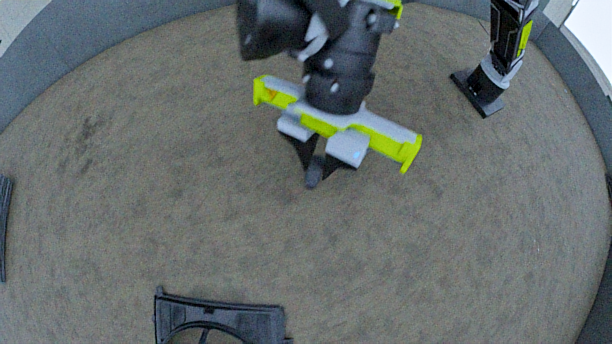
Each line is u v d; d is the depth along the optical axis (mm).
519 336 196
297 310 241
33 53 264
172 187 297
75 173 293
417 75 423
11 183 248
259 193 300
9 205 231
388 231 286
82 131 333
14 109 333
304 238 279
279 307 237
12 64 208
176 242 265
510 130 387
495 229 287
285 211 292
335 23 106
